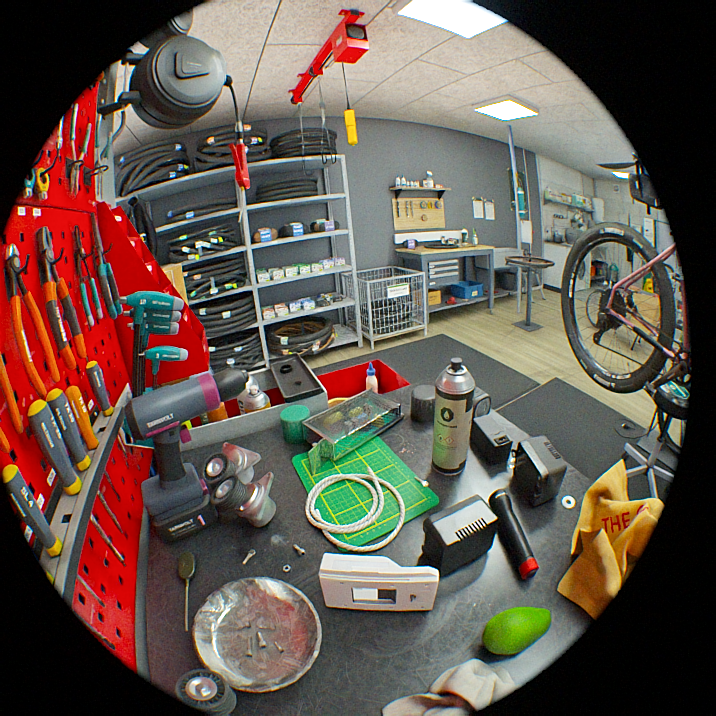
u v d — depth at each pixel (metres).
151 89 0.458
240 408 0.819
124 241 0.515
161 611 0.295
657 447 1.020
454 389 0.455
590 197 5.448
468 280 4.446
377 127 3.435
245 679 0.213
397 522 0.435
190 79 0.521
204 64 0.530
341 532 0.426
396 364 3.106
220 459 0.503
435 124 3.599
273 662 0.241
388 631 0.282
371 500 0.484
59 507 0.208
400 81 2.211
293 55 1.609
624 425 1.584
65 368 0.310
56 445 0.210
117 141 2.090
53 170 0.254
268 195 2.769
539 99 2.027
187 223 2.582
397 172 3.727
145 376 0.555
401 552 0.389
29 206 0.208
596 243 0.997
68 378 0.315
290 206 3.375
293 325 3.768
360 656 0.255
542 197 4.755
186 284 2.673
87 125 0.325
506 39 1.150
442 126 3.672
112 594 0.244
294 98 2.250
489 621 0.236
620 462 0.335
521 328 3.605
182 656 0.238
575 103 1.782
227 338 3.634
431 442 0.599
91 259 0.432
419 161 3.775
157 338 0.603
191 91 0.538
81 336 0.325
